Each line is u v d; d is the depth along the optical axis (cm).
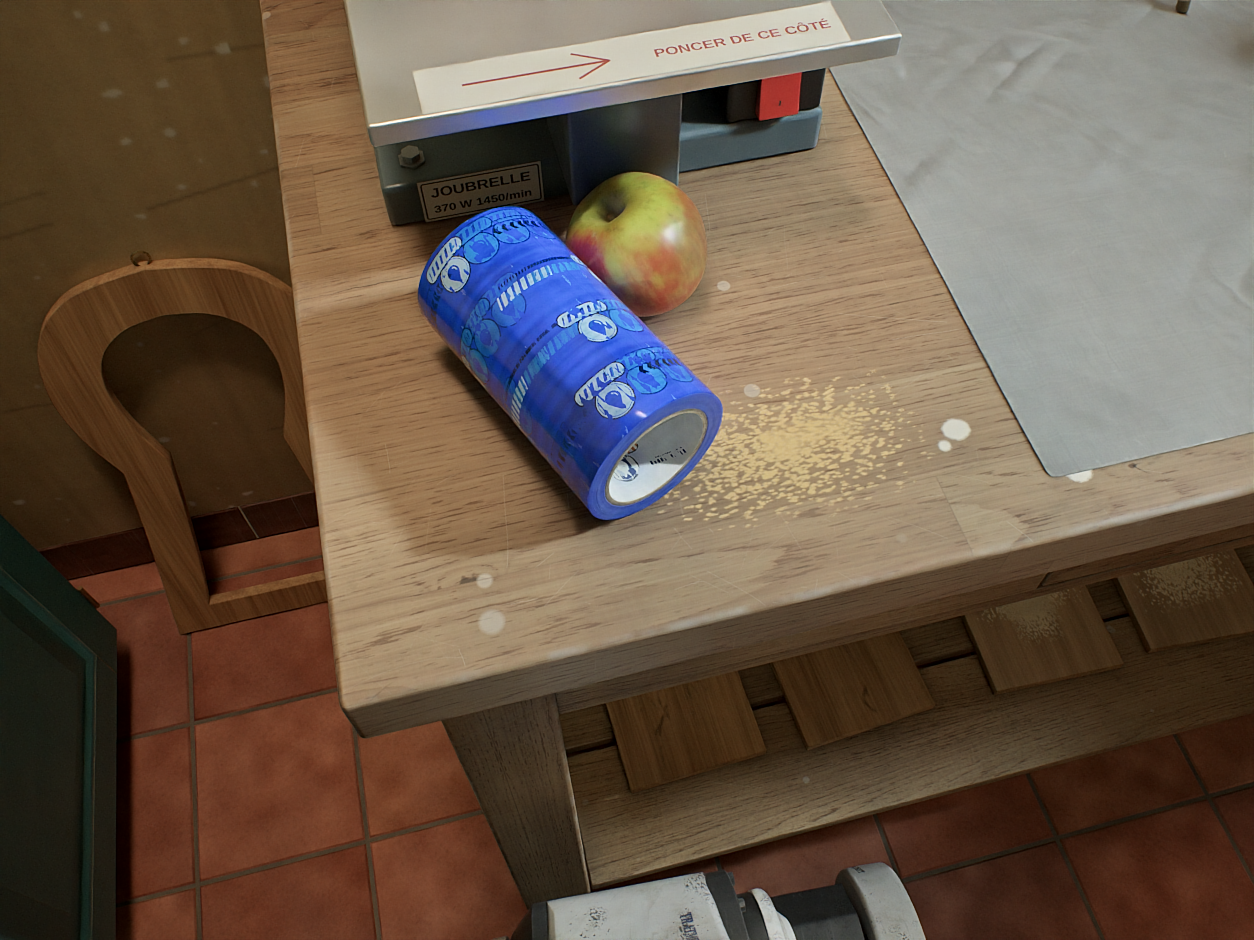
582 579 49.9
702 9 51.2
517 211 52.7
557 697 61.9
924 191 63.1
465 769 66.6
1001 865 126.7
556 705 61.7
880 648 120.2
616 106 53.7
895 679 118.2
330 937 123.1
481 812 130.8
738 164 64.7
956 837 128.5
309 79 69.3
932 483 52.5
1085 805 130.4
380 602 49.3
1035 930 122.9
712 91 63.5
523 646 48.1
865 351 56.9
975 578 52.6
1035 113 66.7
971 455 53.3
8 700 103.5
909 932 104.5
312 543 150.7
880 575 49.9
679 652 50.9
